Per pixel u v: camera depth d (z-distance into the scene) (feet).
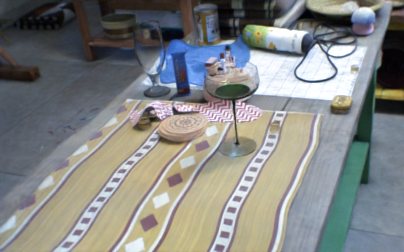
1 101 10.522
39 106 10.160
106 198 3.241
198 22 5.264
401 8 7.879
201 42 5.363
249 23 5.360
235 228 2.891
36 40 13.629
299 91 4.282
